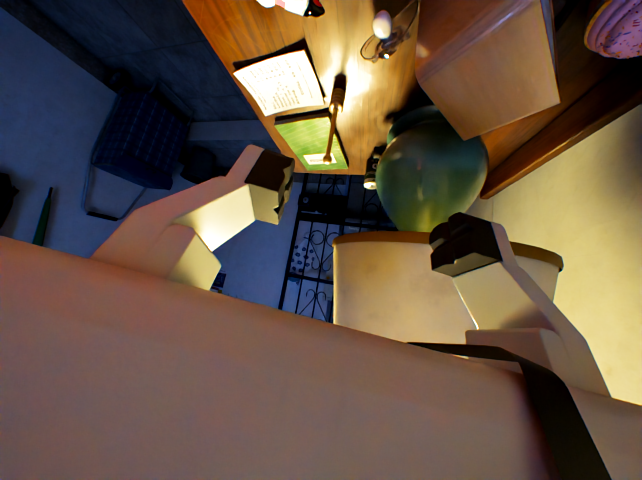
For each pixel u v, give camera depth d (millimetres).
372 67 227
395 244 171
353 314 197
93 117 1181
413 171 234
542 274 151
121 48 1074
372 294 181
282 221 1672
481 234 59
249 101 307
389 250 173
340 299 223
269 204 56
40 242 1005
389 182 262
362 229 1520
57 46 1017
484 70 125
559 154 252
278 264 1590
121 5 874
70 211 1135
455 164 218
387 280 172
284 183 56
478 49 115
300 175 1726
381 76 235
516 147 307
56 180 1072
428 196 231
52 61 1013
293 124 327
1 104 892
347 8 180
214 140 1496
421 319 155
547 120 255
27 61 943
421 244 159
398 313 164
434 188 227
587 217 223
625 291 184
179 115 1545
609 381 187
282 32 208
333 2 178
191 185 1868
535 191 299
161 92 1340
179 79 1210
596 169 220
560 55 188
